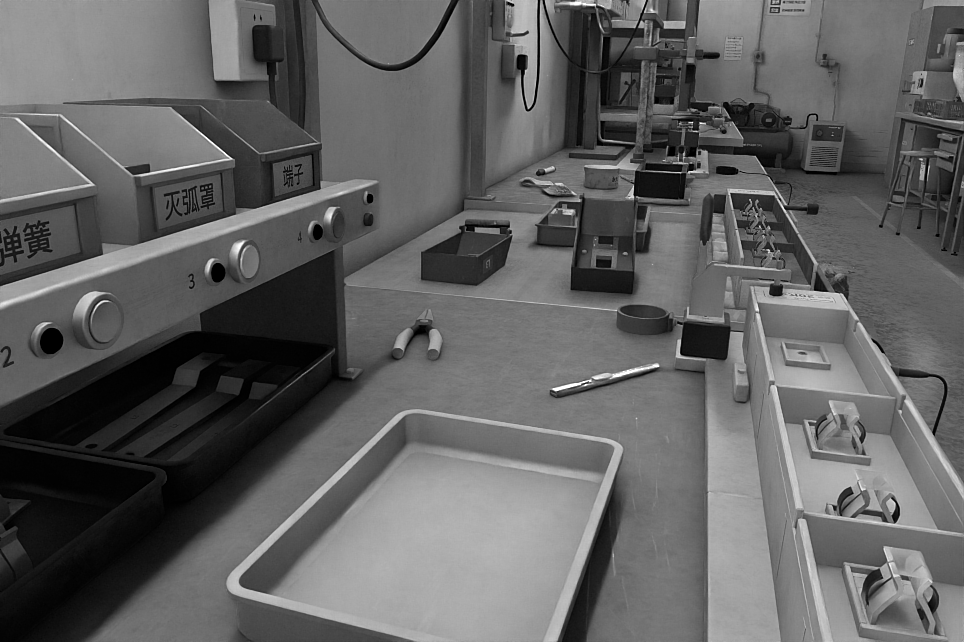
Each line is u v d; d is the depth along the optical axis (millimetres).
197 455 540
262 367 742
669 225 1705
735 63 9713
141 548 493
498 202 1836
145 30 752
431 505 544
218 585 460
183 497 540
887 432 567
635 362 834
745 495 547
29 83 627
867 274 4605
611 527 530
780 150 9447
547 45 2660
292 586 455
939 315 3828
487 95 1982
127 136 559
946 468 446
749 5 9479
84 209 414
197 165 502
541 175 2317
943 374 3053
